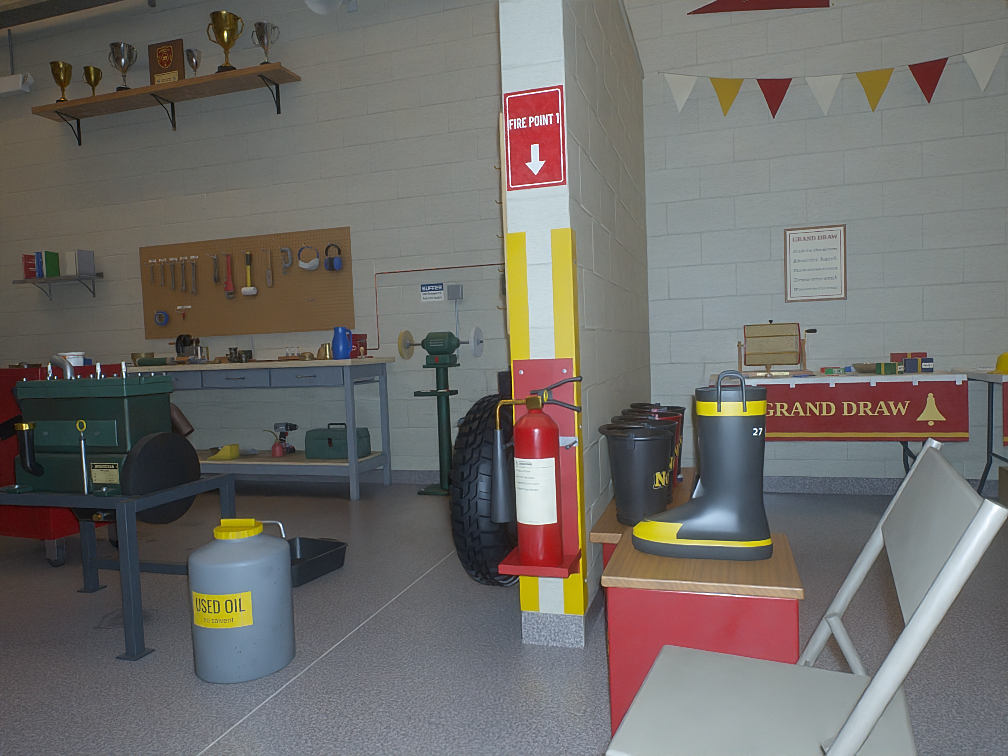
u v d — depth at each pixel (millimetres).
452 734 1732
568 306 2139
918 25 3889
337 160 5001
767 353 3884
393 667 2111
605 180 2838
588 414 2362
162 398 2552
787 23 4083
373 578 2945
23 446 2419
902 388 3477
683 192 4317
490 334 4747
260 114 5163
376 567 3094
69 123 5580
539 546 2036
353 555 3290
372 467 4731
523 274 2174
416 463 4974
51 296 5864
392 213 4902
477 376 4795
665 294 4388
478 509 2276
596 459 2492
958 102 3857
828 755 711
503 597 2663
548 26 2105
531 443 2021
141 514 2371
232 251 5284
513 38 2139
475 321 4773
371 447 5072
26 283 5942
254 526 2158
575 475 2162
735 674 1051
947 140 3884
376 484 5022
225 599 2029
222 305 5342
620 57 3357
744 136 4192
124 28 5472
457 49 4684
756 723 916
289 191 5133
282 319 5194
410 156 4834
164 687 2040
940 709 1759
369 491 4780
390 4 4804
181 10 5306
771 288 4203
